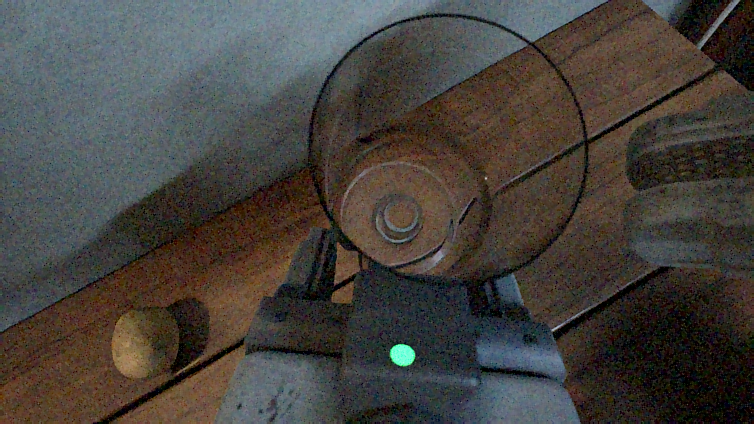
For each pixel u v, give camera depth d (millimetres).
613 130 357
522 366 123
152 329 297
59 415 322
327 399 110
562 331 316
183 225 360
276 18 237
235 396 109
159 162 284
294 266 165
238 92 268
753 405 276
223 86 258
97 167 262
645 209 116
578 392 289
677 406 280
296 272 162
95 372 331
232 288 343
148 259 361
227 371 320
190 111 261
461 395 95
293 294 150
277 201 367
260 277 344
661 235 119
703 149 117
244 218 364
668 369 288
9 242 277
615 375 290
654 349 294
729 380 283
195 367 327
